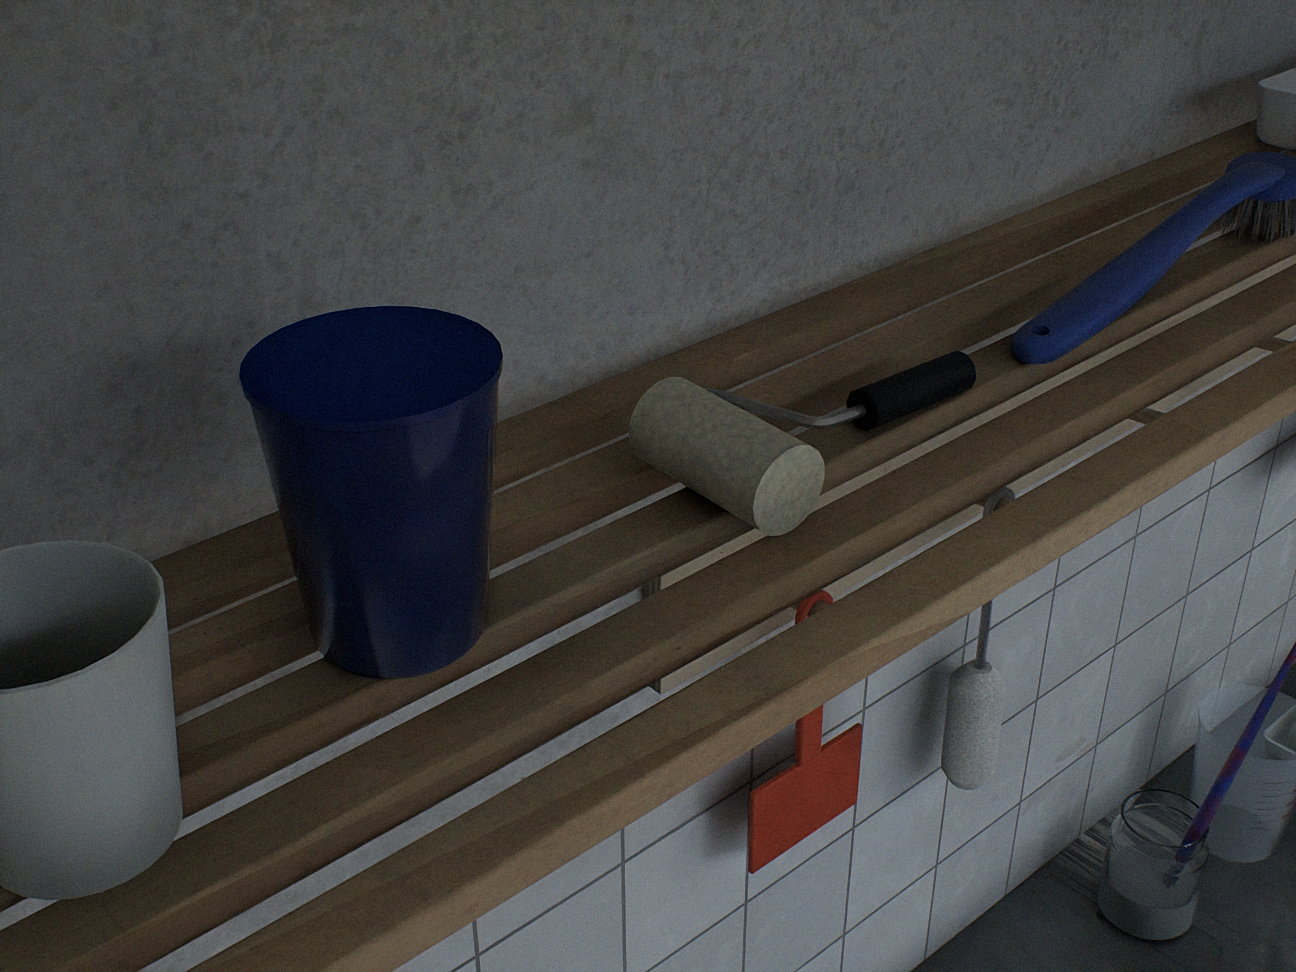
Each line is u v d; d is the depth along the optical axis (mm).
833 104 758
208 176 550
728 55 698
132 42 512
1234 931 1206
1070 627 1127
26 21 487
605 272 699
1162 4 920
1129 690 1246
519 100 629
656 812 862
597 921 864
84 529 571
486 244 646
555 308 687
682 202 714
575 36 635
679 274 732
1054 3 848
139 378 562
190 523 601
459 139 616
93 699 381
